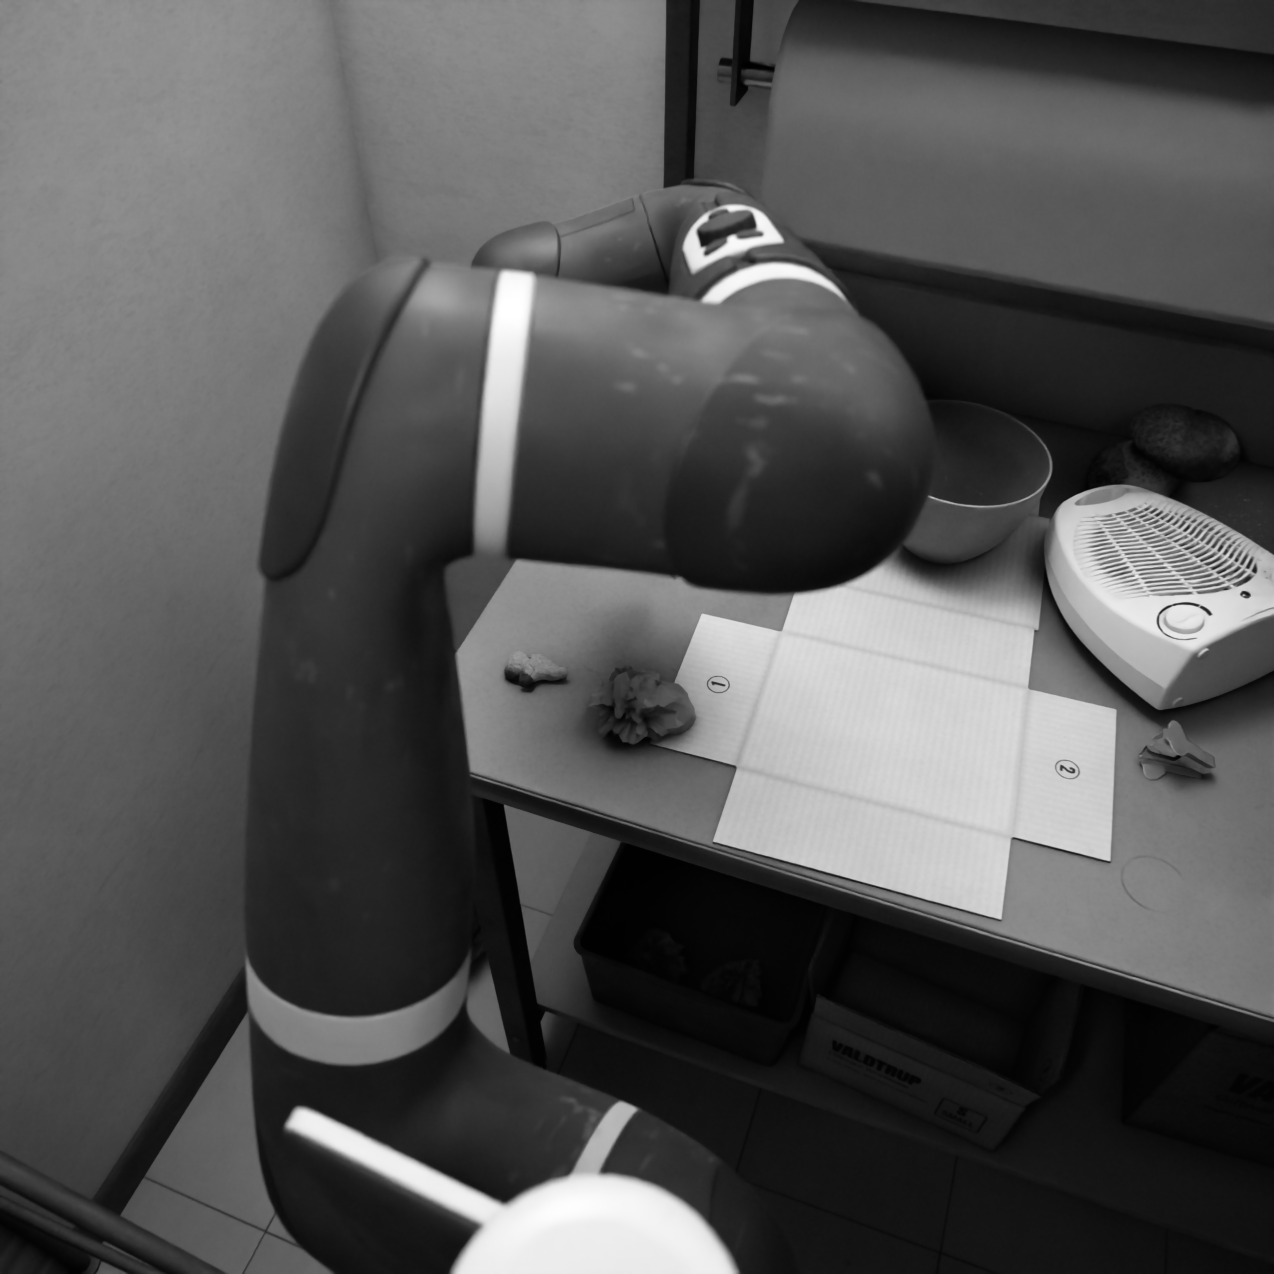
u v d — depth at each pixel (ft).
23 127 3.176
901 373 1.264
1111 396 4.284
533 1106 1.753
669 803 3.177
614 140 4.353
